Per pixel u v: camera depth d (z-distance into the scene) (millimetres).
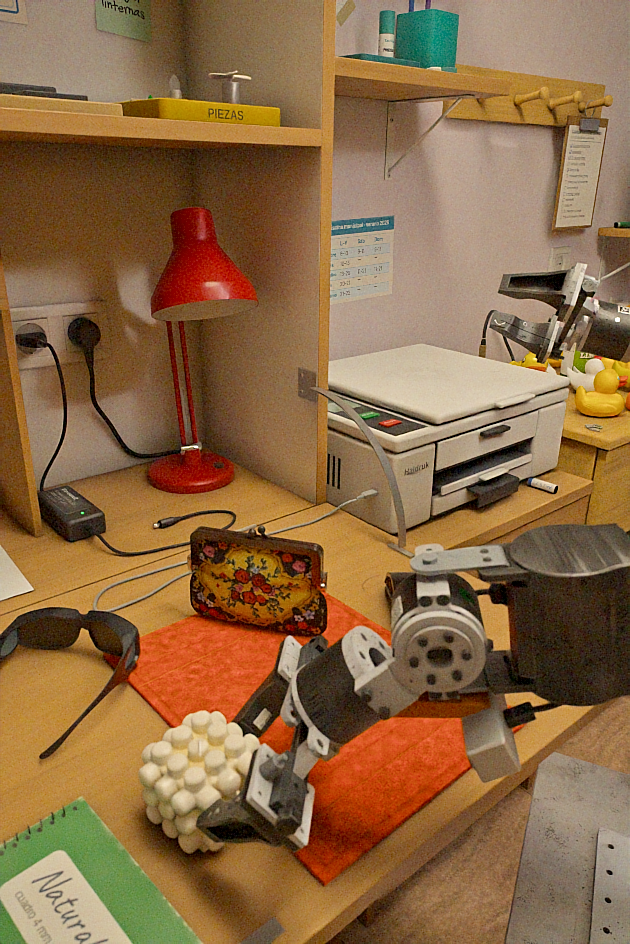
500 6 1415
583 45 1611
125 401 1106
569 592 402
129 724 614
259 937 447
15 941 435
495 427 1115
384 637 725
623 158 1846
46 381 1018
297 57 845
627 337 752
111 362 1073
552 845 838
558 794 906
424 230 1463
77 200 973
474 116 1436
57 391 1033
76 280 1004
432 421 1029
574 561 411
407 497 1028
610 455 1289
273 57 876
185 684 655
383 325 1468
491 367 1278
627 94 1773
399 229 1417
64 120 661
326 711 450
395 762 572
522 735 609
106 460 1115
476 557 432
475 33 1394
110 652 692
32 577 831
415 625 415
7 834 514
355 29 1217
